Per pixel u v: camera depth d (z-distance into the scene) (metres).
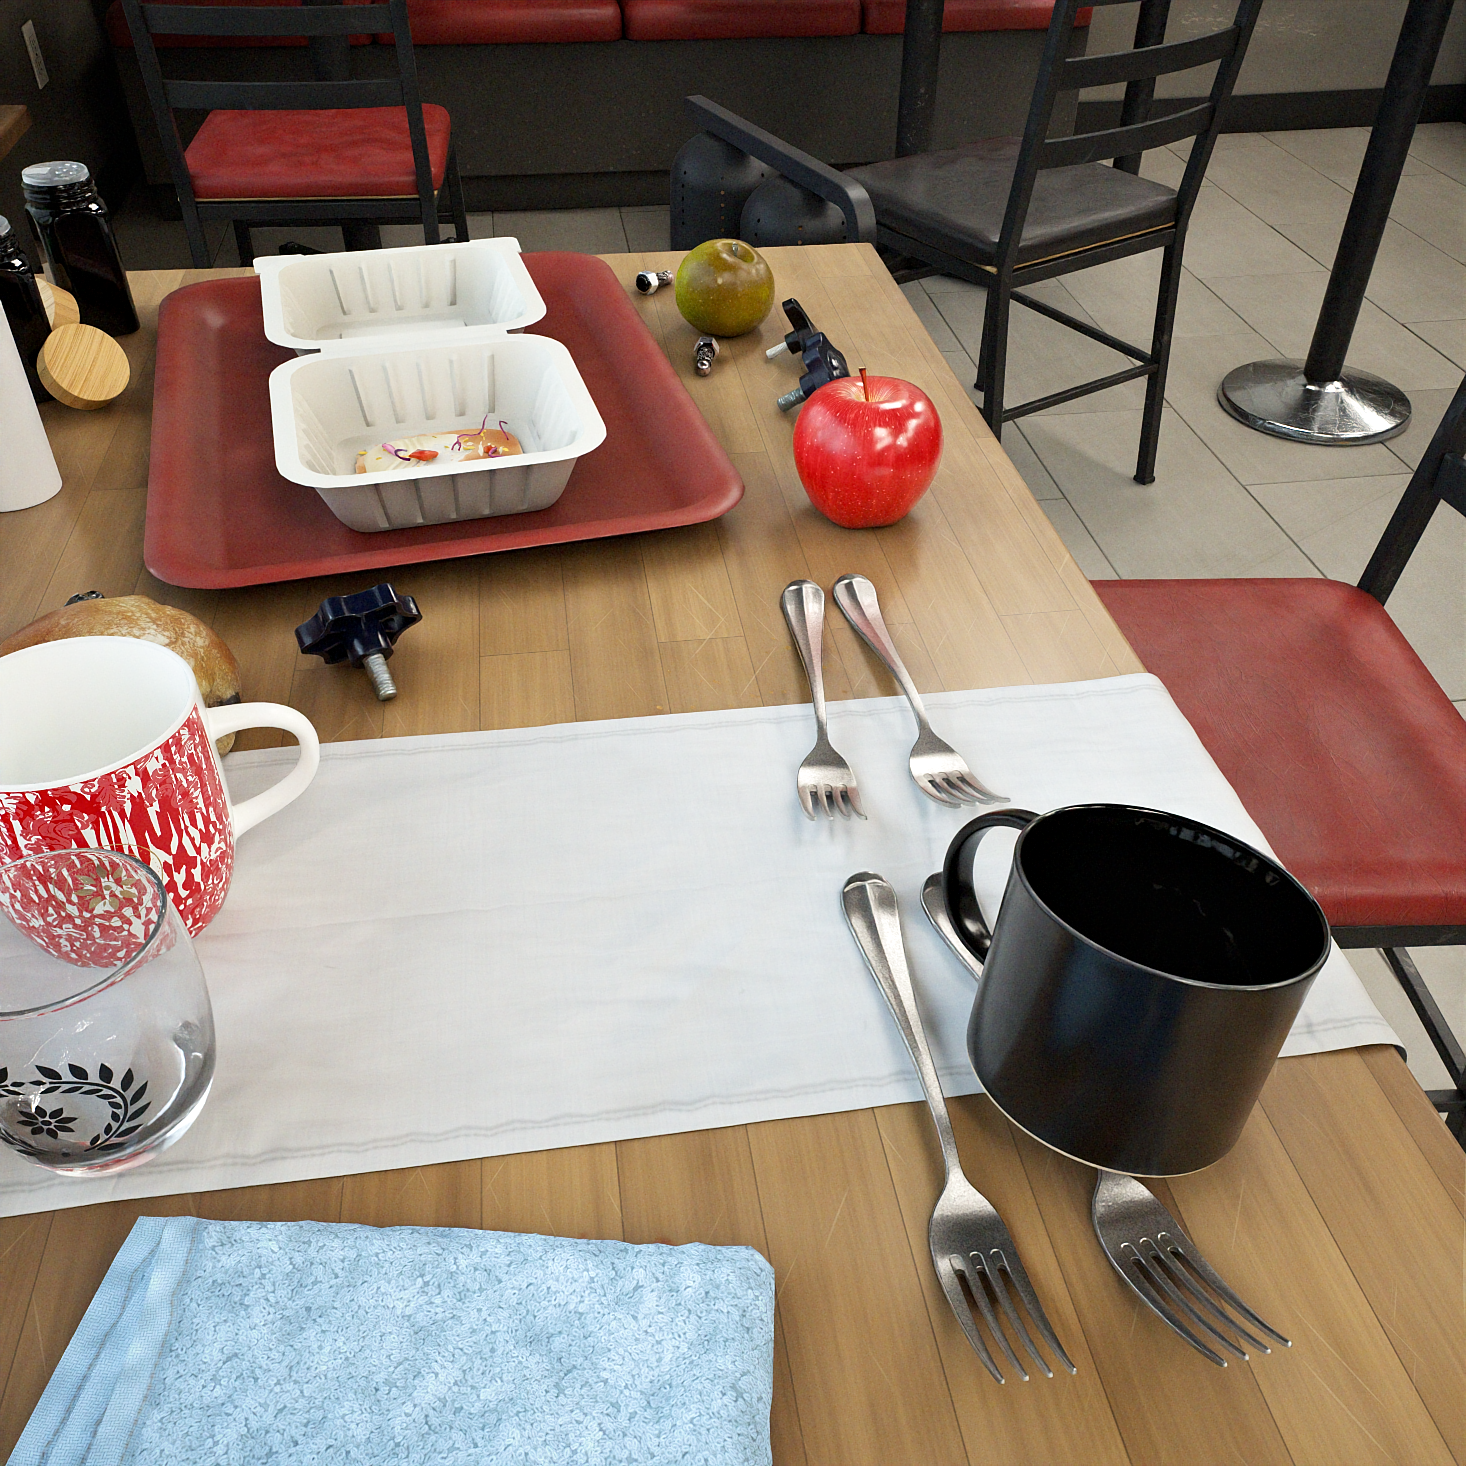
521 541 0.695
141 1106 0.402
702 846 0.550
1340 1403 0.382
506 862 0.542
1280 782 1.016
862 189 1.599
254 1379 0.368
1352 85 3.958
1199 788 0.579
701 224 1.840
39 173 0.881
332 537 0.732
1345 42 3.883
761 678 0.641
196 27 1.974
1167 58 1.855
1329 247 3.259
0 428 0.728
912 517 0.760
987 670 0.648
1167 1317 0.386
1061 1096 0.410
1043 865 0.452
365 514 0.718
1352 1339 0.396
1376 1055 0.474
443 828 0.558
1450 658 1.959
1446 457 1.156
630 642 0.663
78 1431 0.361
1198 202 3.513
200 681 0.571
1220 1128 0.412
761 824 0.560
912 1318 0.399
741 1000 0.489
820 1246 0.416
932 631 0.673
